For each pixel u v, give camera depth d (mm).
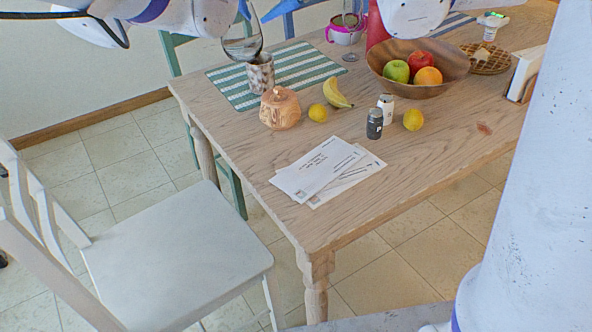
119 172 2148
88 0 404
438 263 1652
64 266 877
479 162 993
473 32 1445
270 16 818
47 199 1047
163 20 502
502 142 1019
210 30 542
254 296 1590
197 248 1203
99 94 2405
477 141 1027
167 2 478
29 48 2089
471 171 1095
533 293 309
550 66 254
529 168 284
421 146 1025
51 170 2188
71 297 810
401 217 1832
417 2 613
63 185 2099
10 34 2013
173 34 1668
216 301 1094
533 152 277
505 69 1243
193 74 1339
